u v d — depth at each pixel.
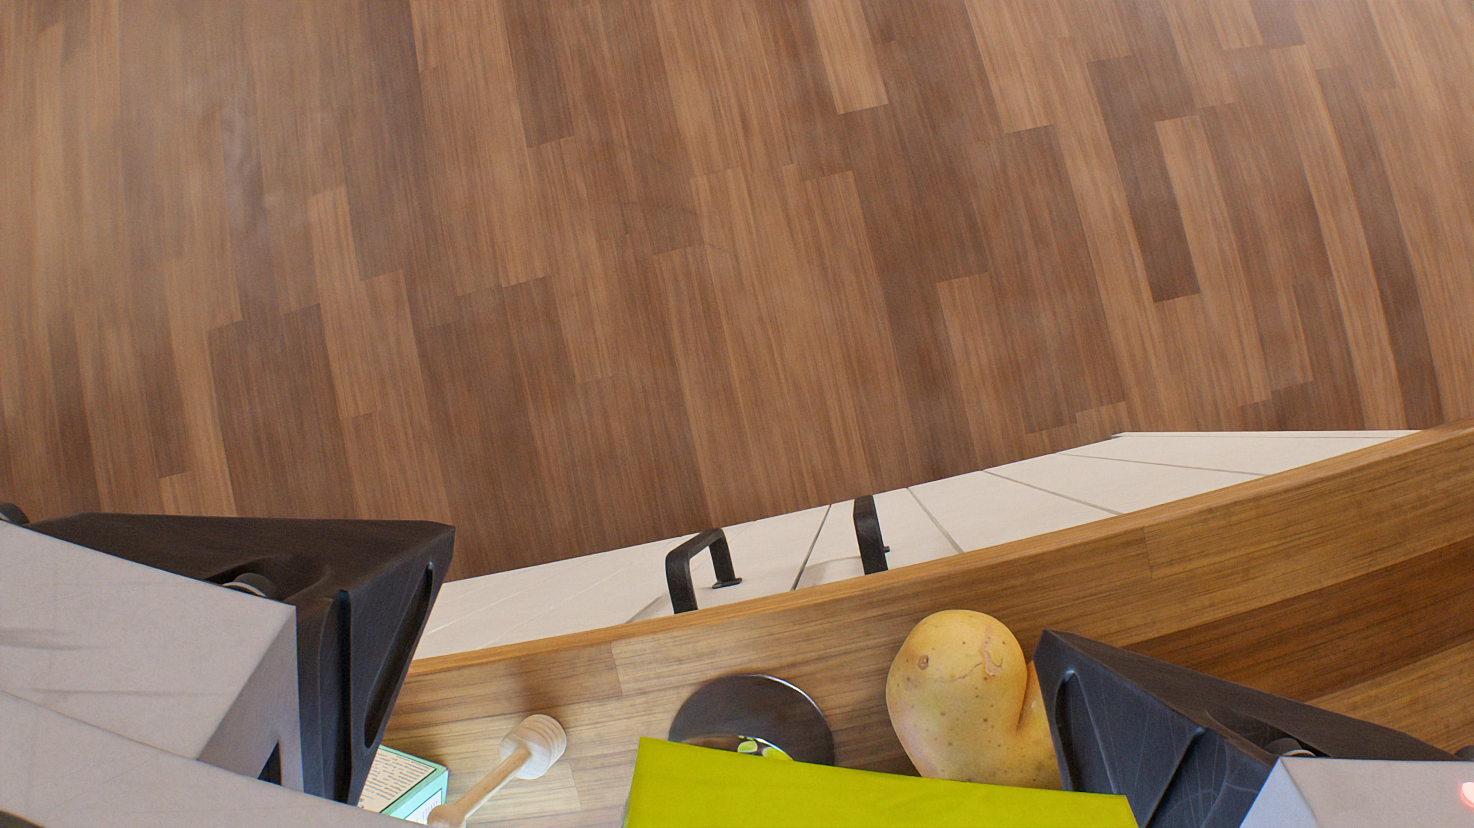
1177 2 1.285
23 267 1.466
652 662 0.410
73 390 1.446
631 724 0.410
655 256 1.349
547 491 1.357
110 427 1.435
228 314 1.415
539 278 1.365
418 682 0.420
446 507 1.371
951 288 1.310
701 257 1.343
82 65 1.465
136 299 1.435
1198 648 0.387
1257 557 0.386
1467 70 1.233
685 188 1.348
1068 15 1.301
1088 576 0.393
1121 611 0.391
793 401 1.327
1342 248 1.254
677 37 1.354
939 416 1.307
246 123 1.421
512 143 1.374
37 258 1.462
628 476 1.346
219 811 0.054
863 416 1.317
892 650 0.400
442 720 0.418
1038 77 1.303
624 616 0.598
